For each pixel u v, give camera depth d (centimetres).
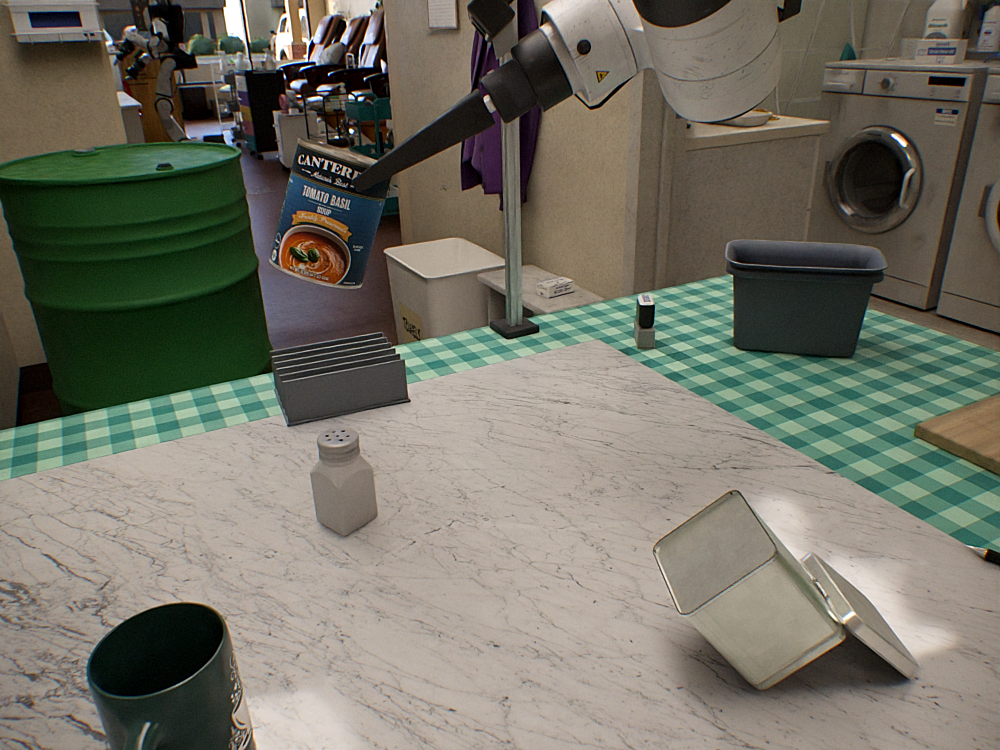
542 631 63.0
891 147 321.7
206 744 48.1
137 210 179.7
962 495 79.0
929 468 83.8
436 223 305.6
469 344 119.8
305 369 99.5
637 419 95.8
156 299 188.3
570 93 67.0
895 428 92.1
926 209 318.6
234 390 106.9
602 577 68.9
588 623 63.7
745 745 52.6
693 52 55.5
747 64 56.7
